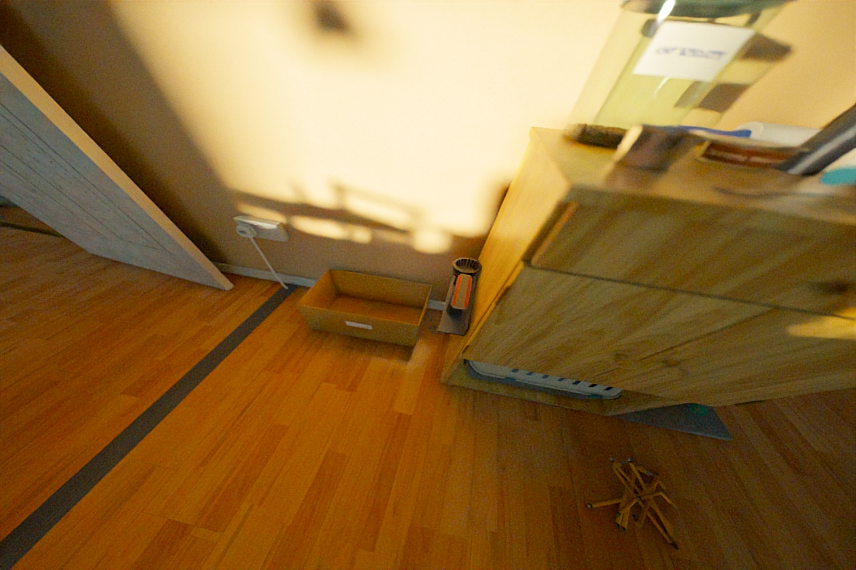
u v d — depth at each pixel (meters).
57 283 1.018
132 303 0.971
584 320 0.346
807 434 0.792
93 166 0.600
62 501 0.535
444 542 0.541
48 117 0.509
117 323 0.896
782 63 0.352
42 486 0.556
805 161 0.289
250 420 0.692
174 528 0.524
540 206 0.275
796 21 0.322
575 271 0.273
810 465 0.722
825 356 0.314
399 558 0.518
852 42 0.327
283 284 1.064
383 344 0.921
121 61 0.509
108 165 0.609
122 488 0.564
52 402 0.685
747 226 0.190
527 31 0.372
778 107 0.389
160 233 0.792
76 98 0.593
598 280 0.277
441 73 0.431
